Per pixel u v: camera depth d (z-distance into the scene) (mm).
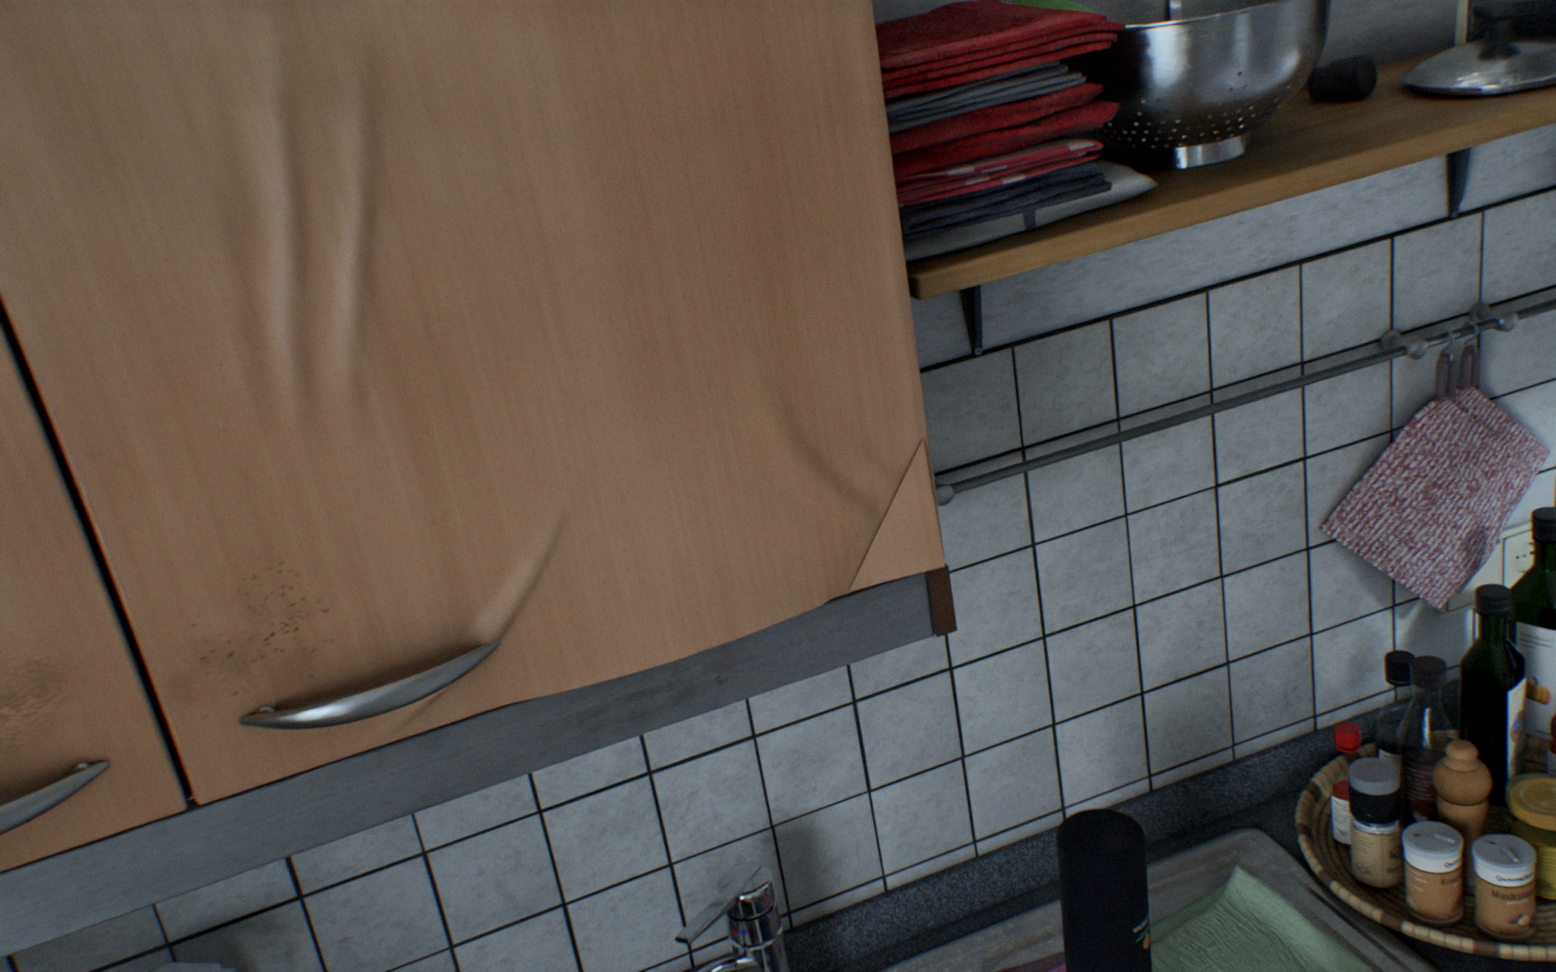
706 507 1026
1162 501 1569
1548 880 1503
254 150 862
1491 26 1341
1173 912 1583
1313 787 1681
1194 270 1500
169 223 859
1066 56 1110
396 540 961
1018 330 1451
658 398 991
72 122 828
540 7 891
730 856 1518
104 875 969
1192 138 1234
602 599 1019
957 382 1438
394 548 962
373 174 886
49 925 968
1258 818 1694
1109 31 1183
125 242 855
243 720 960
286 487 927
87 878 966
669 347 983
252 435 910
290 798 996
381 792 1017
